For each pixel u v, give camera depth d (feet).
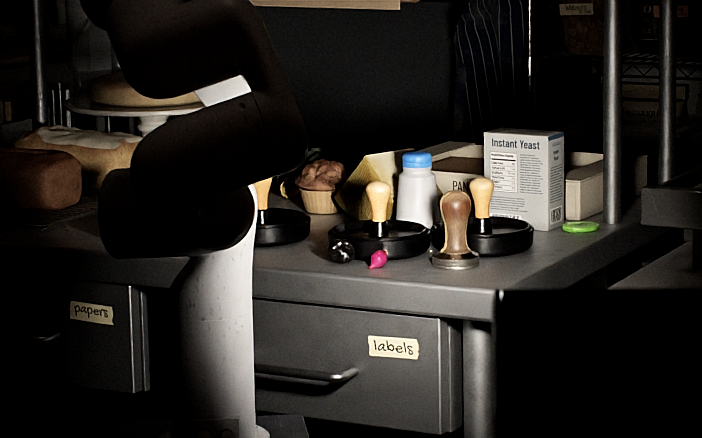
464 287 7.732
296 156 6.337
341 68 17.373
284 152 6.309
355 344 8.040
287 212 8.836
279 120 6.286
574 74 14.170
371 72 17.243
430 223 8.600
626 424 2.879
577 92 15.709
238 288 7.299
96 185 9.575
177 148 6.259
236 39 6.421
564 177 9.007
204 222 6.420
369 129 17.346
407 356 7.936
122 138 9.553
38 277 8.734
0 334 8.716
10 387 15.289
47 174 8.961
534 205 8.747
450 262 8.018
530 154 8.716
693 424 2.870
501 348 3.036
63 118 14.255
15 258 8.725
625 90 15.342
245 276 7.322
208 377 7.312
